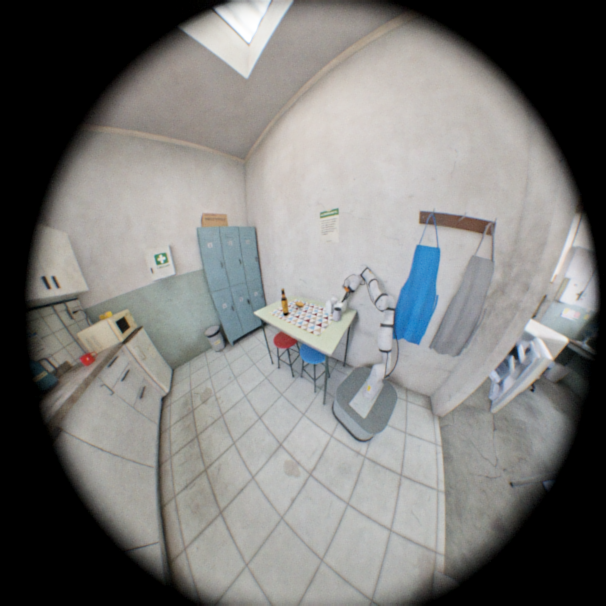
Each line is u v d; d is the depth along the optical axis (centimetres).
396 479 30.9
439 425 47.5
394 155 36.6
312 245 107.3
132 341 40.7
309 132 54.3
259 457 50.3
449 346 51.8
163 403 57.5
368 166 49.7
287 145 70.5
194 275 117.3
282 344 106.4
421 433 49.5
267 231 141.1
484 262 25.1
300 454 55.3
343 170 60.4
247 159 108.0
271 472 42.8
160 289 79.7
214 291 125.3
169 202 60.0
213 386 97.0
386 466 39.9
